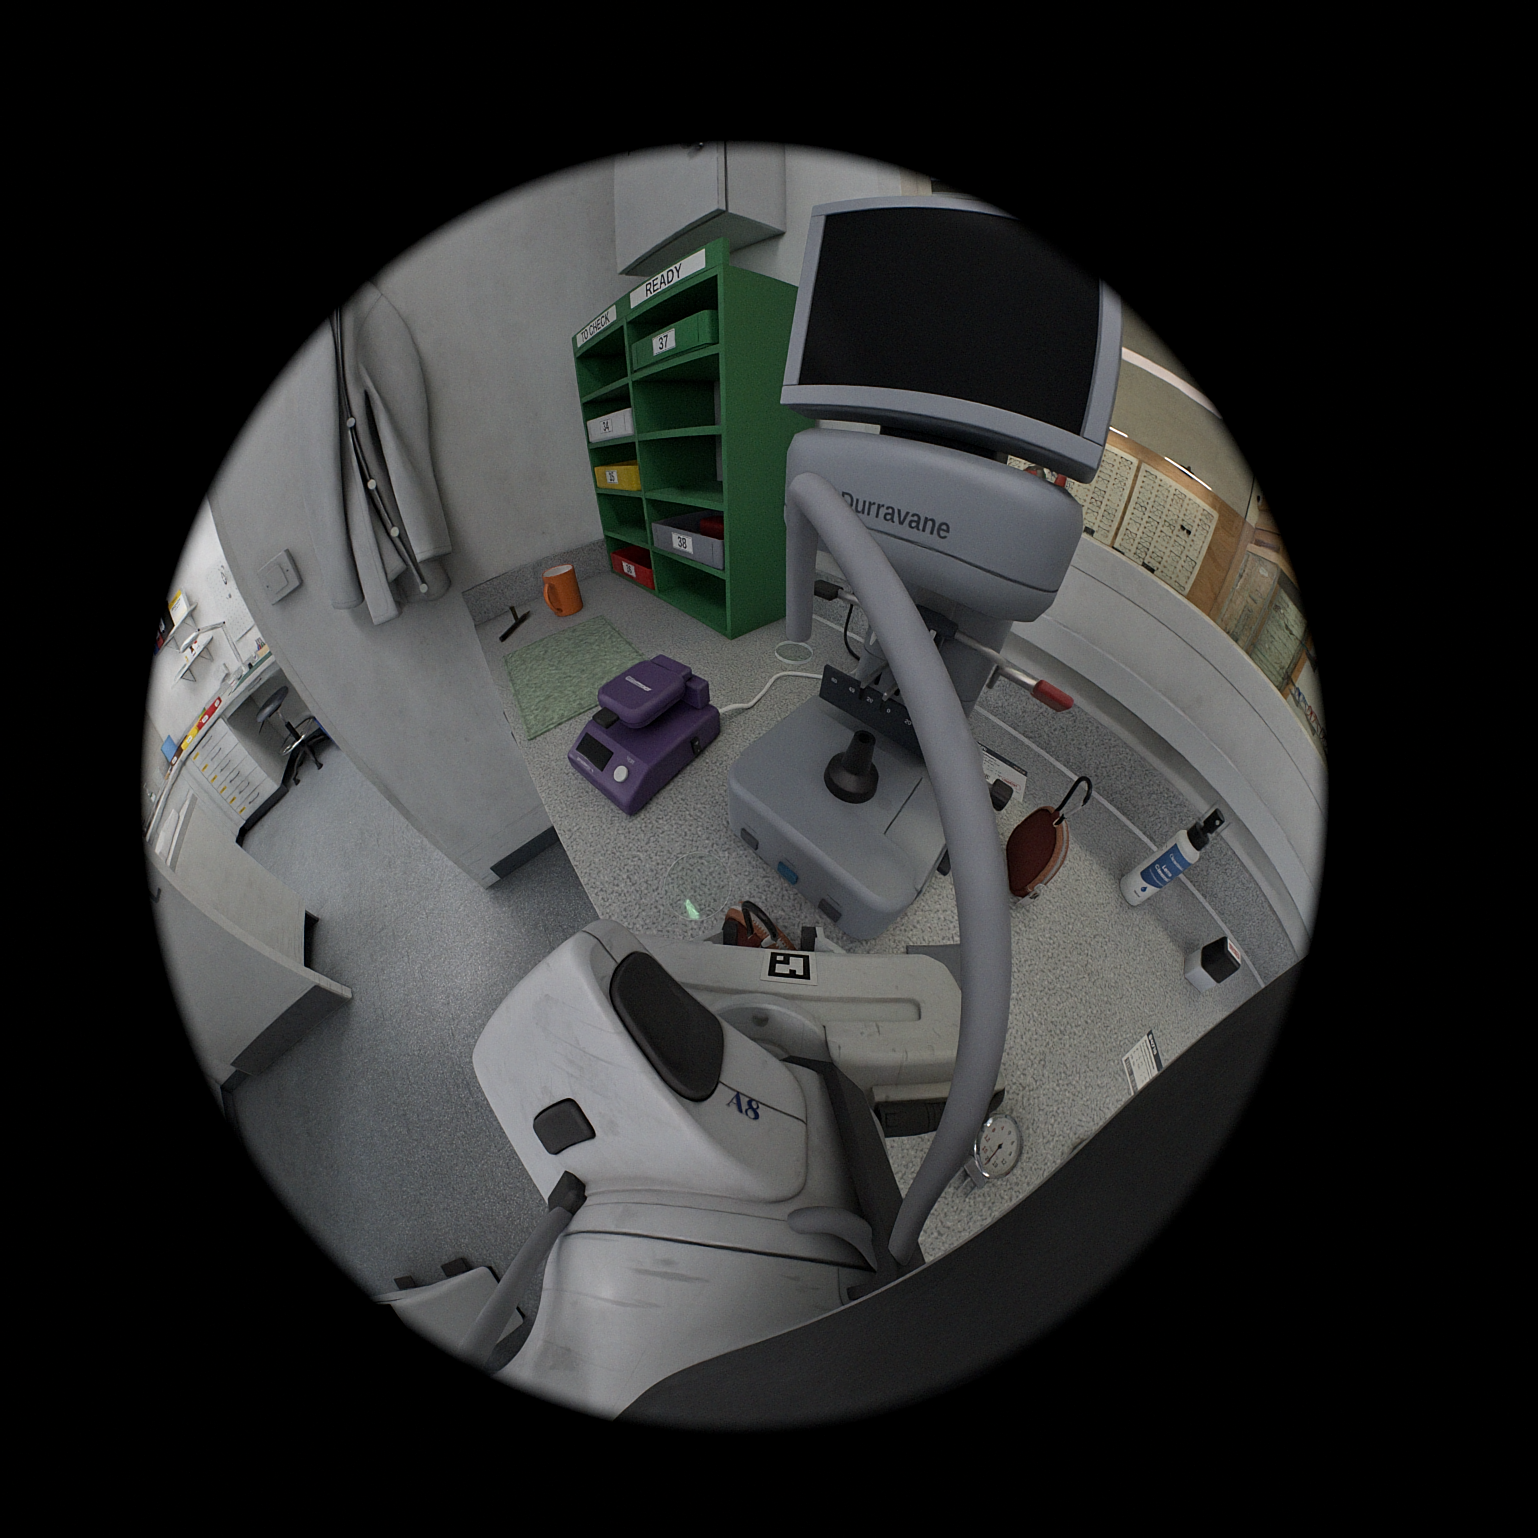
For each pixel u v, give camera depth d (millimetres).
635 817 389
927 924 306
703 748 446
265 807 1462
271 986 579
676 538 592
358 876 1250
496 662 626
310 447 219
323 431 211
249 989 491
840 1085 69
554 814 392
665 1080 55
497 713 947
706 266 222
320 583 432
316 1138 497
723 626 644
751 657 595
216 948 364
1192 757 246
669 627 673
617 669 573
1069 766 417
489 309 323
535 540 753
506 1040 64
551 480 687
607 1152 52
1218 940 181
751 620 636
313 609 445
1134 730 324
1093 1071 195
